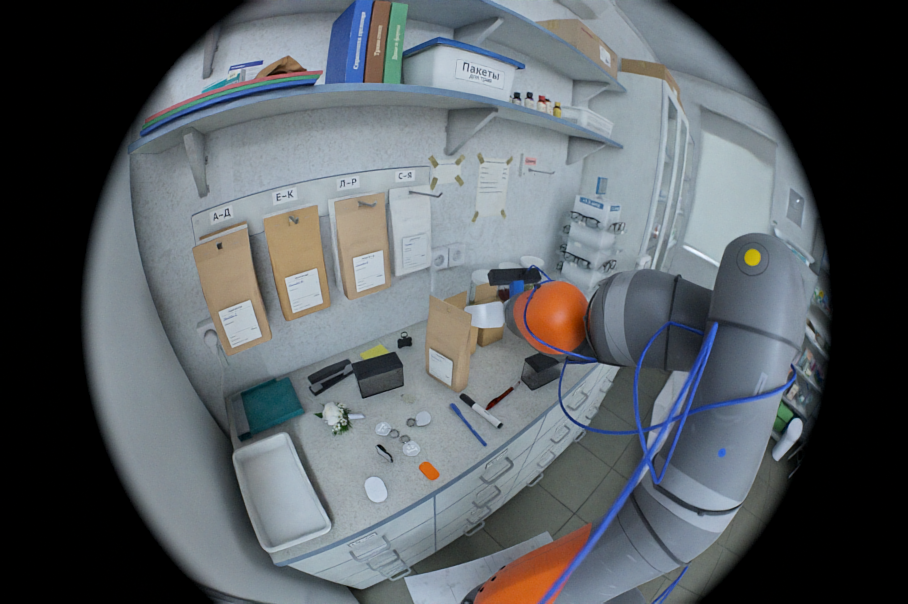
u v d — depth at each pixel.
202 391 0.577
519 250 1.211
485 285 0.884
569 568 0.084
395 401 0.725
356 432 0.631
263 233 0.563
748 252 0.144
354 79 0.378
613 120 0.995
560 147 1.073
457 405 0.728
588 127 0.822
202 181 0.364
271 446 0.538
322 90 0.329
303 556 0.353
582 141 1.037
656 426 0.208
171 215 0.369
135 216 0.287
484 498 0.887
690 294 0.277
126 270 0.242
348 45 0.327
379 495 0.494
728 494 0.117
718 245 1.786
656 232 1.521
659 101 0.766
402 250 0.772
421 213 0.767
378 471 0.552
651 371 2.140
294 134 0.496
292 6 0.247
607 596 0.139
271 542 0.348
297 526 0.400
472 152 0.833
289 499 0.447
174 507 0.178
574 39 0.564
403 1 0.352
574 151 1.089
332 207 0.612
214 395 0.610
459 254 0.973
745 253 0.147
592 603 0.140
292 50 0.361
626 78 0.824
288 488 0.469
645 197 1.039
